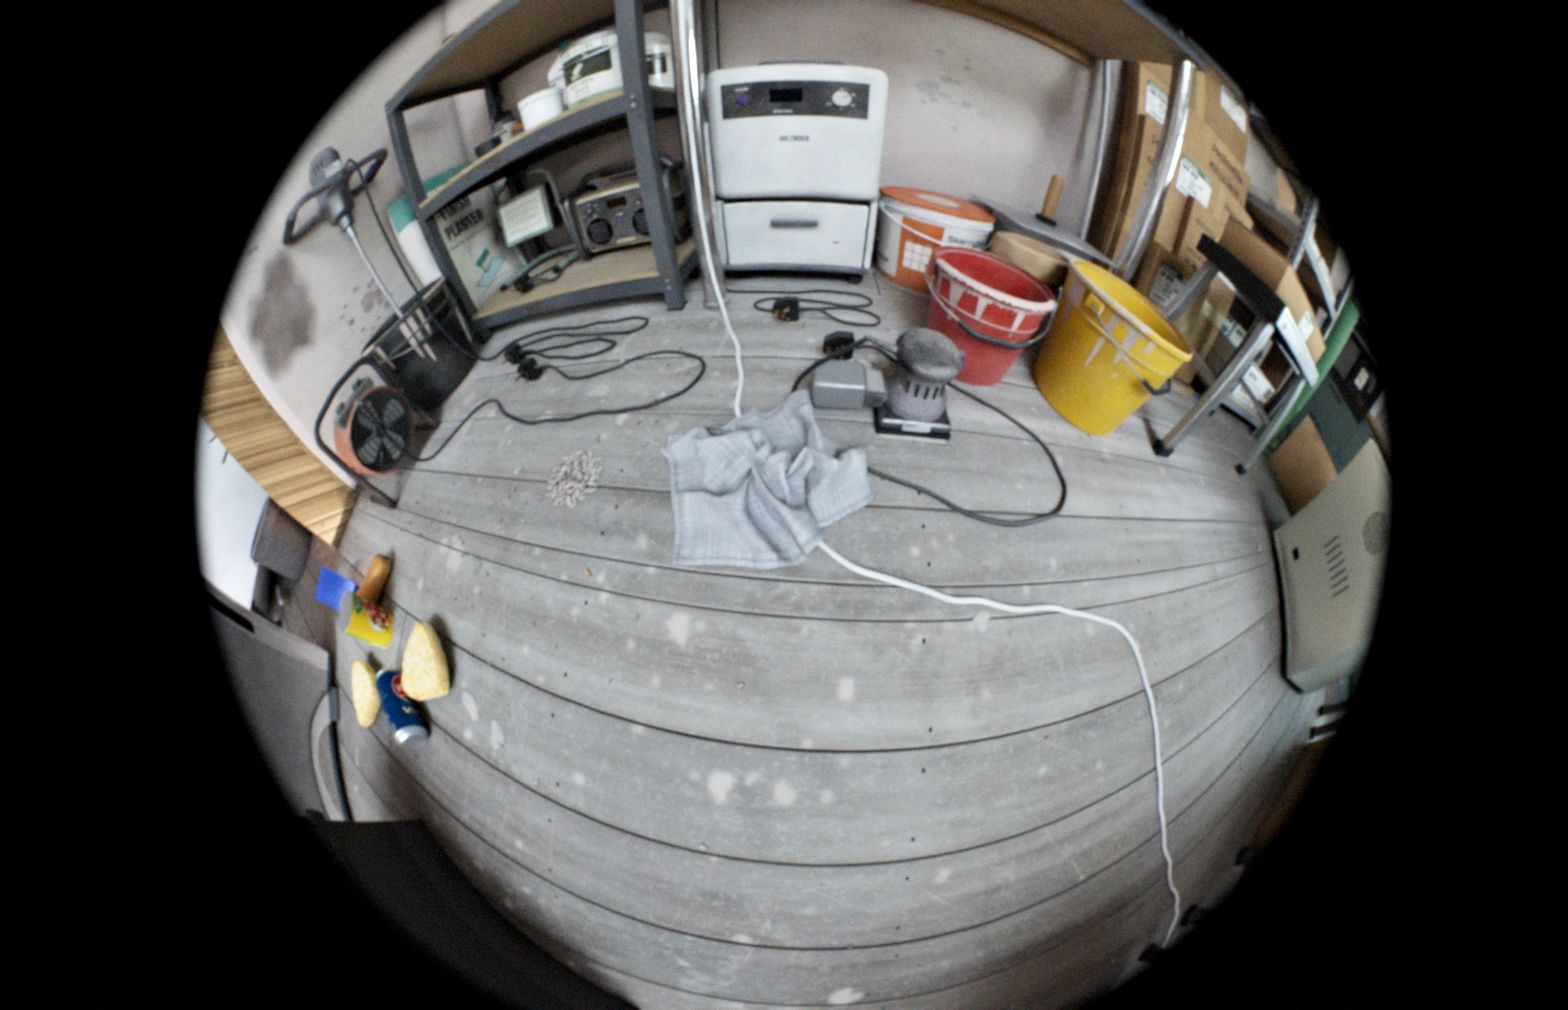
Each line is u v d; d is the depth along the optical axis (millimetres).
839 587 363
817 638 334
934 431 460
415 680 221
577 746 255
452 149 322
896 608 349
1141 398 373
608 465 451
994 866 170
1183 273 380
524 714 264
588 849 184
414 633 255
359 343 335
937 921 134
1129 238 351
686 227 771
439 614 311
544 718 266
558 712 273
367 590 265
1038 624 327
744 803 240
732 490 426
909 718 285
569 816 204
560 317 714
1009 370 572
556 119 263
